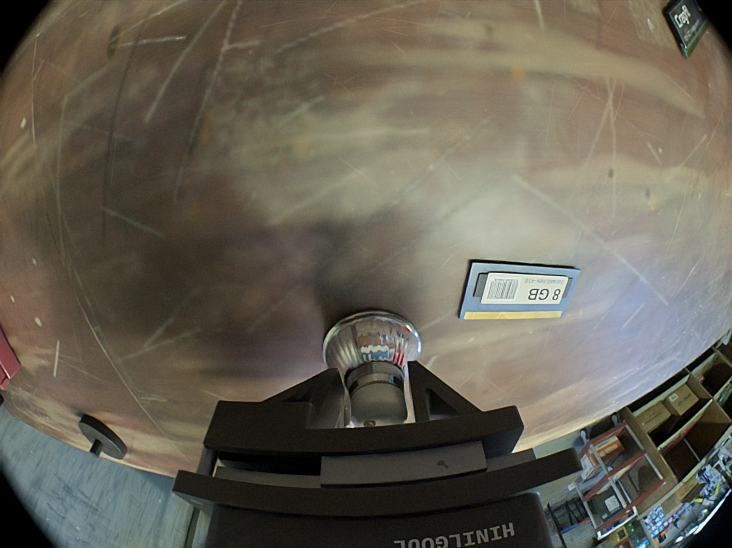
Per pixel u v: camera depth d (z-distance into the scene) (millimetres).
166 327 135
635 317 161
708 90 85
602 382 188
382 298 135
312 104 99
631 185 119
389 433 67
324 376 114
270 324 137
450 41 90
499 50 92
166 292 126
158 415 167
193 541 600
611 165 114
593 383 186
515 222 124
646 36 79
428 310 140
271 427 71
